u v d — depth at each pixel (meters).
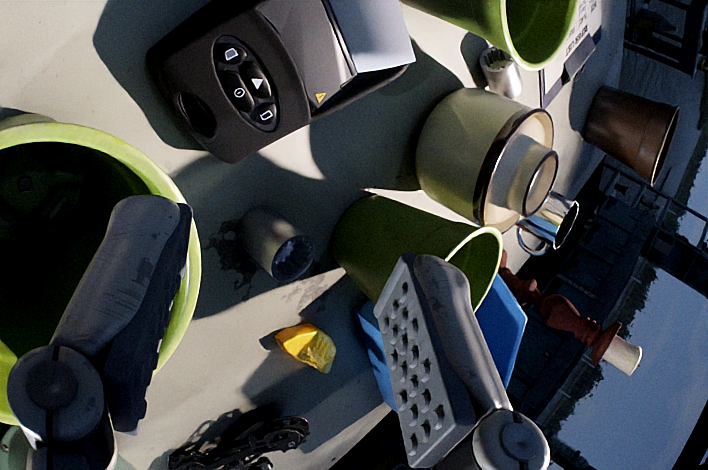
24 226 0.185
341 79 0.242
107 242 0.057
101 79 0.189
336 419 0.564
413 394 0.065
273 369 0.410
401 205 0.363
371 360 0.533
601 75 0.689
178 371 0.323
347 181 0.359
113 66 0.191
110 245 0.057
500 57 0.406
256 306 0.353
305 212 0.342
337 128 0.323
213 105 0.216
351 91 0.249
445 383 0.058
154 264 0.057
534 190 0.387
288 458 0.529
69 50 0.169
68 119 0.186
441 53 0.362
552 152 0.344
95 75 0.186
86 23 0.169
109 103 0.199
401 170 0.402
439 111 0.366
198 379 0.343
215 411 0.378
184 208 0.069
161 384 0.315
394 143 0.377
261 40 0.201
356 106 0.326
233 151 0.240
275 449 0.395
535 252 0.618
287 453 0.519
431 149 0.367
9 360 0.132
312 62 0.225
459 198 0.364
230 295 0.327
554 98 0.574
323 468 0.629
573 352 2.715
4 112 0.158
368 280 0.341
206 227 0.283
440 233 0.315
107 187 0.179
